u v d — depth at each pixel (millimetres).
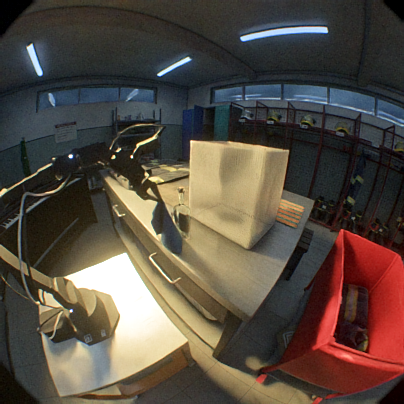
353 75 1239
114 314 334
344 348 174
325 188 2374
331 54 1052
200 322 748
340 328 414
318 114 2065
